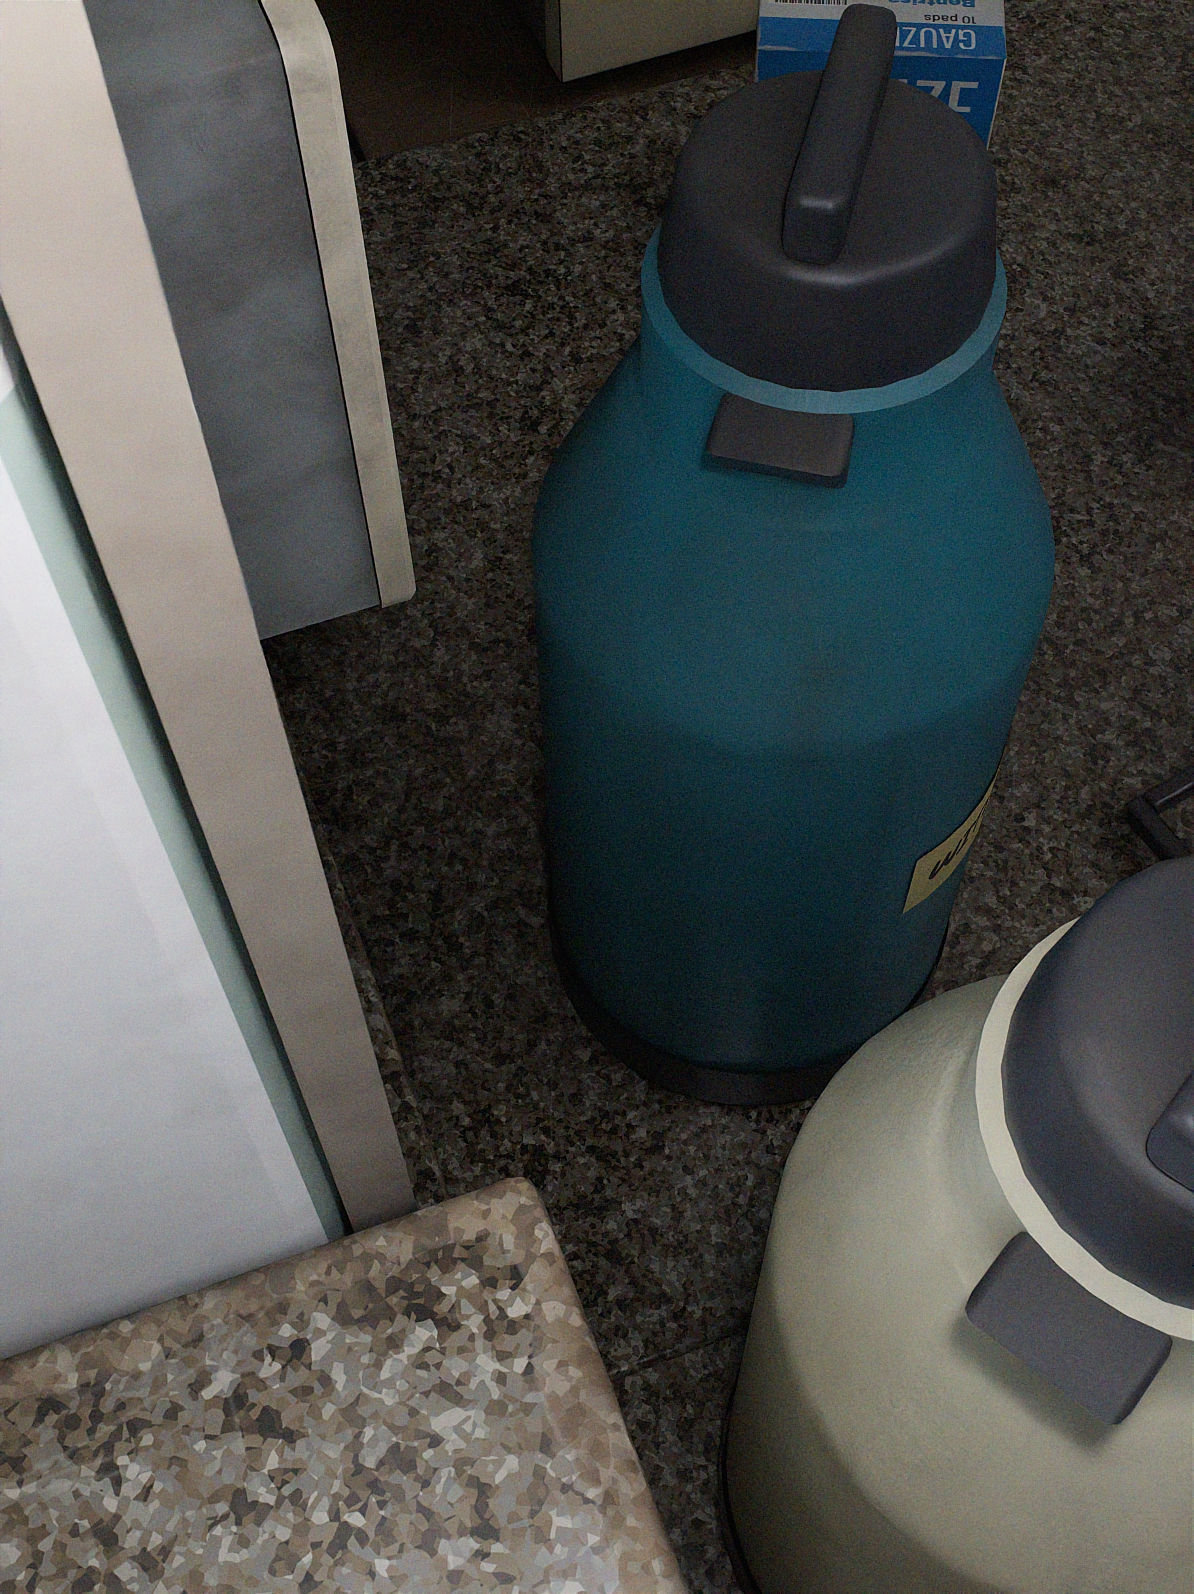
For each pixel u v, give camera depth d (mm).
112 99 229
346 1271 211
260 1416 202
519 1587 193
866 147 305
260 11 237
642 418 354
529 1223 213
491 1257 211
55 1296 202
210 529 113
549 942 555
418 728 595
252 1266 216
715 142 319
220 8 237
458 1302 209
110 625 121
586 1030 540
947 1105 281
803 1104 527
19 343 97
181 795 141
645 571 361
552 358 679
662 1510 470
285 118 240
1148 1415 259
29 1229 186
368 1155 201
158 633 119
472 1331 207
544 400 668
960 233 307
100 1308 209
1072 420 659
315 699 602
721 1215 510
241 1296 209
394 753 590
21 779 126
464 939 555
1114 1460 265
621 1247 506
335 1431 201
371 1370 205
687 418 337
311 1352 206
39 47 84
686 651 363
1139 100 748
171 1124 178
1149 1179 223
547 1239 213
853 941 446
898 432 327
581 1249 506
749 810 390
